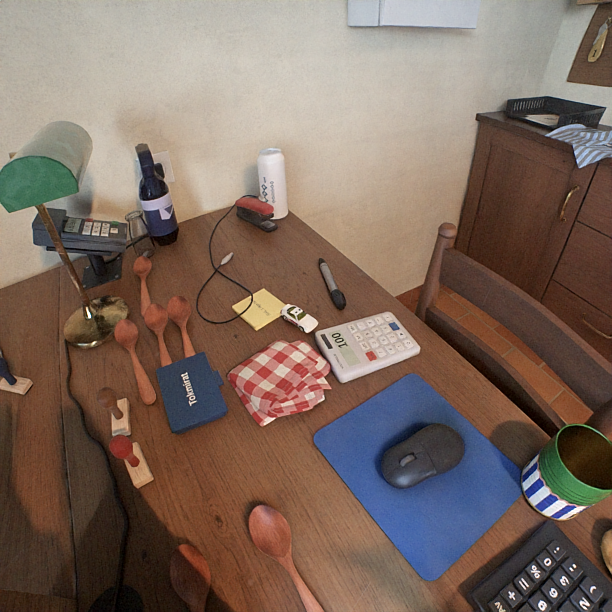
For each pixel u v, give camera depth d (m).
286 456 0.455
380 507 0.397
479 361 0.592
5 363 0.498
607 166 0.969
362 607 0.320
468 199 1.531
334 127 1.045
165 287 0.727
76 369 0.567
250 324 0.633
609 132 1.031
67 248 0.671
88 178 0.769
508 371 0.539
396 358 0.555
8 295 0.735
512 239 1.411
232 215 0.948
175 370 0.545
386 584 0.335
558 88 1.345
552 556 0.330
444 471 0.406
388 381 0.539
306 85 0.921
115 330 0.614
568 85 1.308
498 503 0.387
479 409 0.493
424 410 0.494
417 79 1.080
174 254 0.819
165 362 0.558
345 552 0.363
